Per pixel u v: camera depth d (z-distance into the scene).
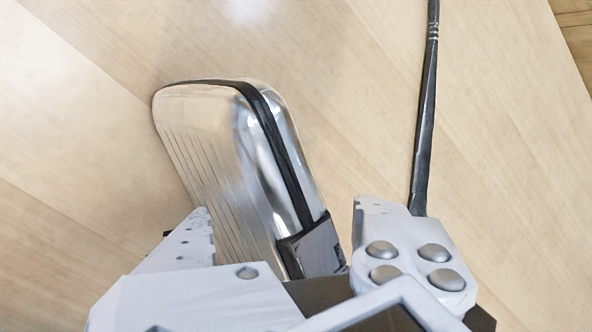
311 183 0.114
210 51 0.173
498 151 0.288
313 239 0.116
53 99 0.146
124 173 0.161
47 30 0.142
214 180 0.129
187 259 0.101
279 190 0.109
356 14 0.209
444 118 0.254
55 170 0.149
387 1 0.219
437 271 0.074
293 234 0.113
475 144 0.274
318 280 0.087
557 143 0.330
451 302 0.069
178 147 0.145
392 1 0.220
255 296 0.074
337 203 0.219
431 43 0.233
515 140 0.298
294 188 0.110
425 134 0.240
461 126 0.264
